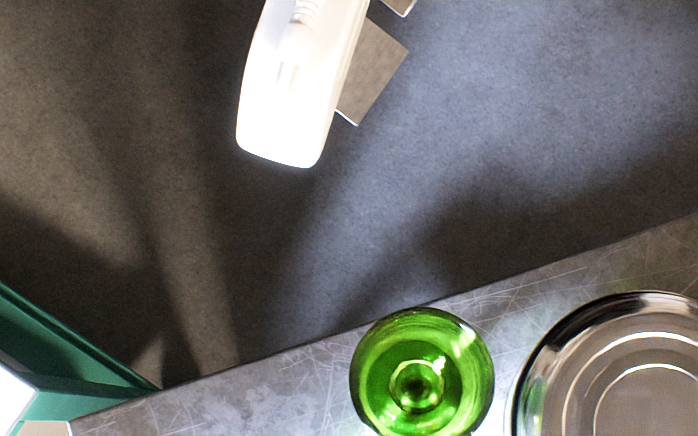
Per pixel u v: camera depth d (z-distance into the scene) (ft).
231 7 6.048
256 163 5.929
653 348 2.416
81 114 5.982
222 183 5.918
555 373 2.411
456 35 6.005
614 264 2.863
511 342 2.840
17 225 5.906
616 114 5.931
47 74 6.015
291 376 2.838
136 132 5.963
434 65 5.985
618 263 2.863
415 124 5.943
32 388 2.949
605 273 2.860
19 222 5.908
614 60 5.971
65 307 5.843
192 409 2.831
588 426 2.393
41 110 5.989
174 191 5.917
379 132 5.940
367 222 5.876
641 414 2.397
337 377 2.836
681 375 2.407
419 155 5.920
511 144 5.919
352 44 1.805
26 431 4.717
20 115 5.987
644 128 5.919
